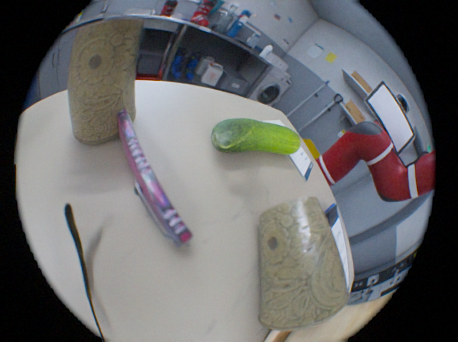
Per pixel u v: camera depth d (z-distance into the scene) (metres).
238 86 1.561
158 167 0.103
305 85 1.561
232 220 0.113
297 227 0.074
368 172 0.988
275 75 1.462
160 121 0.129
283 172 0.198
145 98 0.134
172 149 0.120
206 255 0.086
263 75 1.426
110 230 0.059
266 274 0.071
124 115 0.080
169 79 1.097
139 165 0.072
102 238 0.053
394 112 0.138
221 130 0.122
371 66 0.542
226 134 0.121
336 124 1.321
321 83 1.342
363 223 1.118
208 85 1.404
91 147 0.074
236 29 1.022
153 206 0.070
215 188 0.122
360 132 0.255
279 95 1.860
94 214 0.057
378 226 0.837
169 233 0.074
